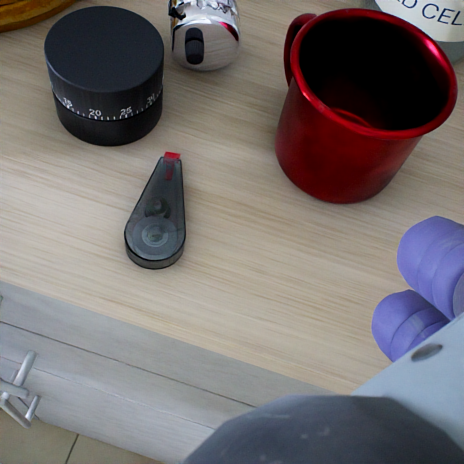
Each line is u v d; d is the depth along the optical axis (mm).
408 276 106
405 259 106
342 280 322
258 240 327
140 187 333
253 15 418
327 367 296
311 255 327
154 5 409
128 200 328
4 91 353
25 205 317
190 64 374
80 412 734
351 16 317
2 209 314
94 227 317
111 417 695
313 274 321
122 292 300
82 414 744
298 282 318
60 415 816
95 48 314
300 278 319
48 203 320
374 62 343
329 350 301
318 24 309
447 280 95
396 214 349
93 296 297
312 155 313
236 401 446
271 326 303
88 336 409
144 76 309
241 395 424
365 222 343
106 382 527
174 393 484
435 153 378
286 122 324
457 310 93
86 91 301
